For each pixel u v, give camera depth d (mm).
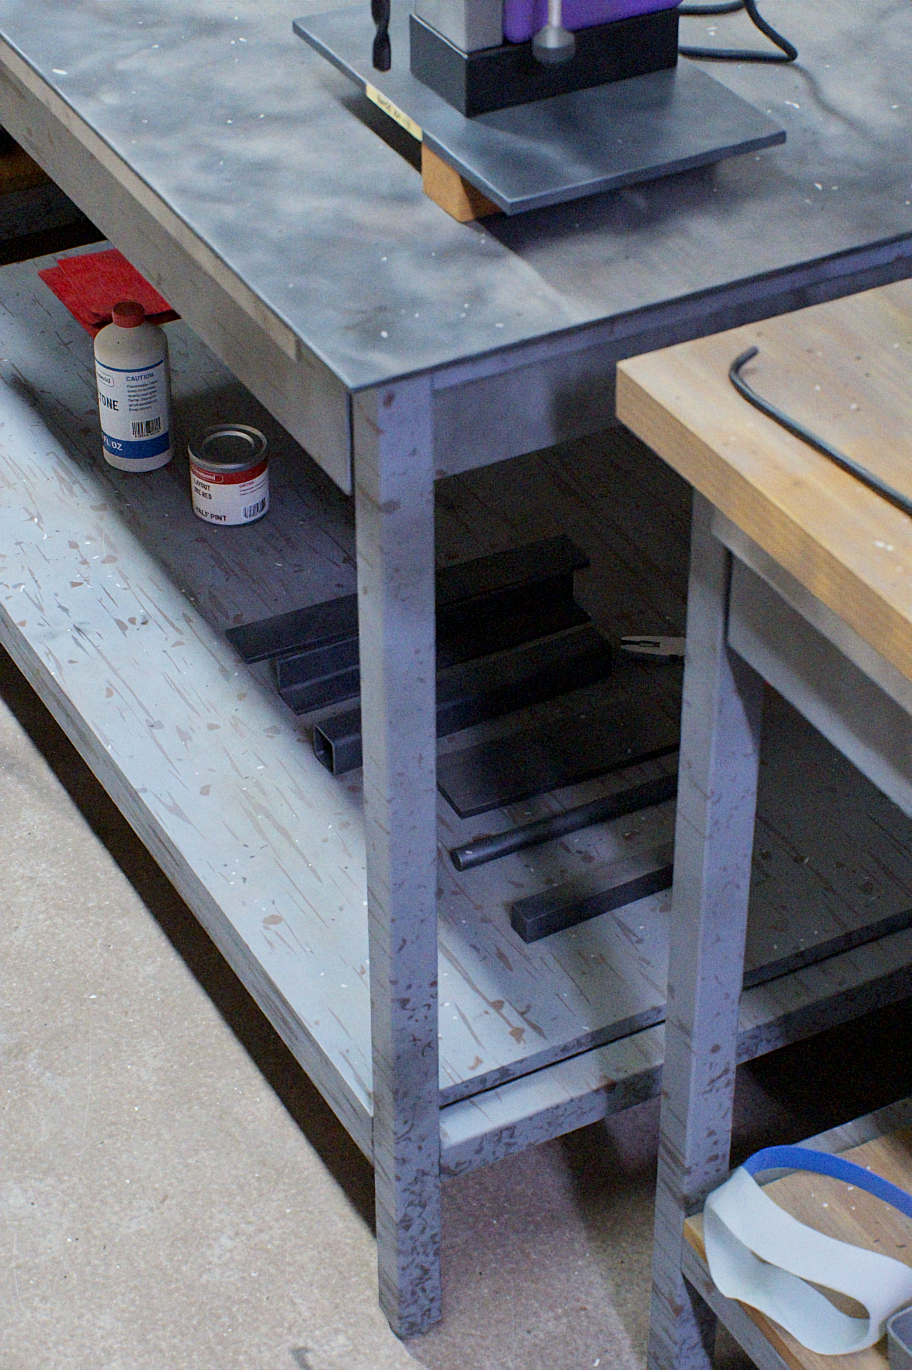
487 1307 2318
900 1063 2536
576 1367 2270
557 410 1897
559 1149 2456
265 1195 2415
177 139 1963
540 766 2499
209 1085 2518
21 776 2858
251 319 1919
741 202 1889
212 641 2662
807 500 1609
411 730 1930
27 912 2698
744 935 1959
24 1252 2366
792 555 1610
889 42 2082
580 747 2520
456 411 1856
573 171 1821
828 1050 2549
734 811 1885
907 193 1898
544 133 1863
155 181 1915
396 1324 2275
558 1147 2458
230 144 1957
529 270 1818
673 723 2547
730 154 1854
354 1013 2270
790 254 1833
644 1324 2304
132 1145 2461
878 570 1555
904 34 2093
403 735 1929
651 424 1712
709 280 1807
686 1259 2115
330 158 1940
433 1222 2221
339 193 1900
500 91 1882
